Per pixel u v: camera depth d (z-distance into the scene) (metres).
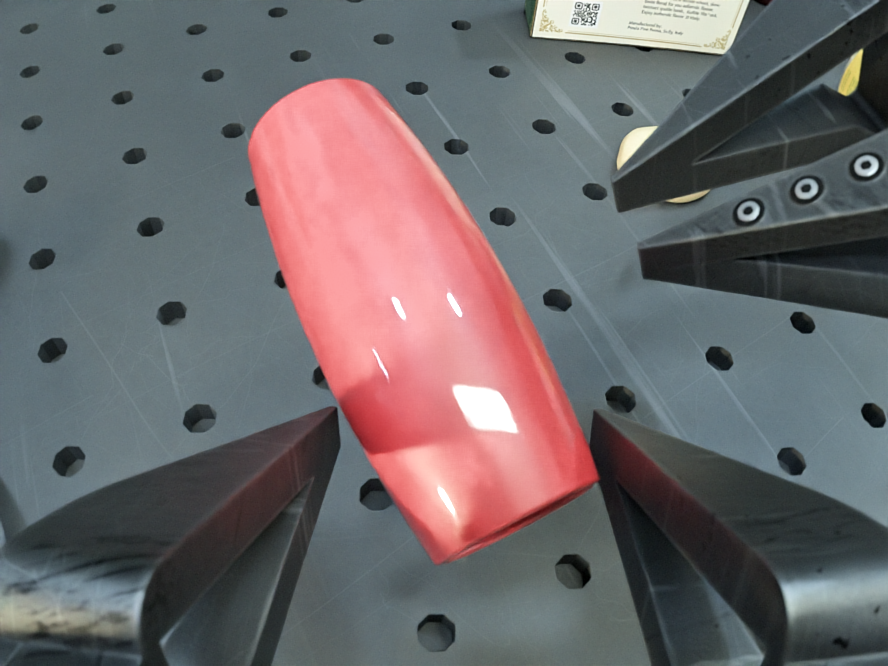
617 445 0.126
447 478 0.118
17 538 0.073
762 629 0.072
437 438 0.119
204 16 0.406
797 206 0.116
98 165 0.326
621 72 0.401
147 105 0.354
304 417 0.133
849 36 0.125
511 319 0.130
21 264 0.288
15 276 0.284
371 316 0.126
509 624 0.221
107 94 0.358
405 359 0.123
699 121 0.136
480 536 0.116
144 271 0.291
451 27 0.414
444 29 0.412
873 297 0.127
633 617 0.224
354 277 0.129
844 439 0.269
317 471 0.131
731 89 0.133
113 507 0.085
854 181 0.111
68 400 0.253
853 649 0.067
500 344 0.125
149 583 0.070
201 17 0.406
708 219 0.126
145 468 0.241
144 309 0.280
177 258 0.296
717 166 0.147
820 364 0.290
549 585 0.229
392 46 0.398
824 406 0.278
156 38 0.391
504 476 0.117
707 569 0.087
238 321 0.280
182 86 0.365
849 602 0.067
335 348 0.131
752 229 0.120
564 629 0.221
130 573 0.070
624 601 0.227
